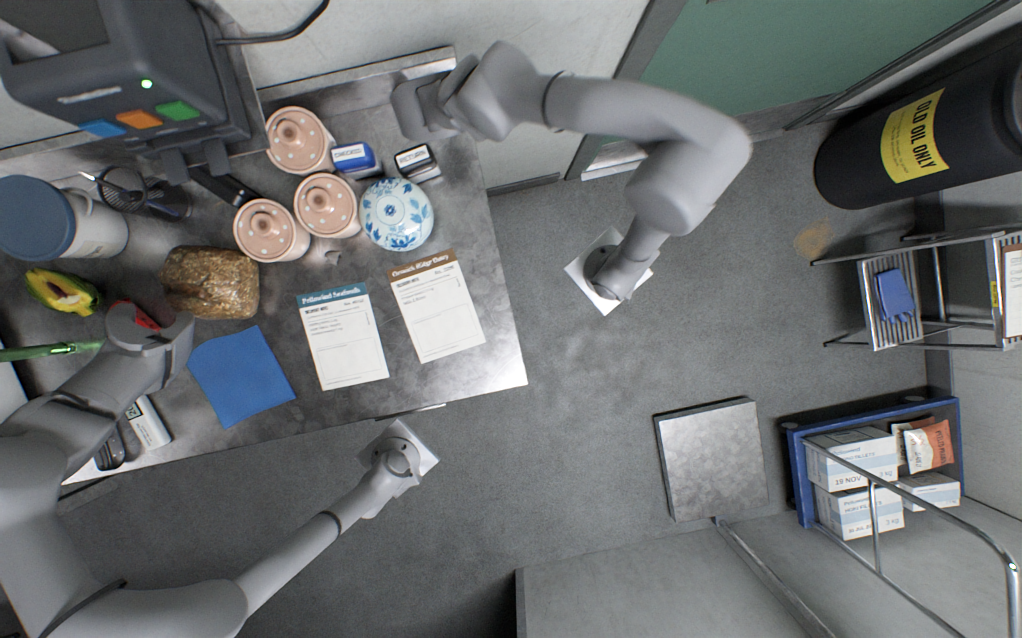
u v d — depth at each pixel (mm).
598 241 729
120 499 1751
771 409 1737
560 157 1316
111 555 1789
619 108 266
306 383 774
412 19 555
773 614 1334
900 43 1003
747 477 1696
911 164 1233
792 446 1606
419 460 775
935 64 1217
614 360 1695
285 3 482
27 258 622
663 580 1577
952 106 1089
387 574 1823
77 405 410
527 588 1693
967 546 1429
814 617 1218
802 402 1735
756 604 1385
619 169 1582
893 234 1637
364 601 1841
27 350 682
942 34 995
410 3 525
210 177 641
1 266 734
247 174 717
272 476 1746
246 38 476
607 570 1694
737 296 1664
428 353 768
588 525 1803
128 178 715
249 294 707
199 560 1799
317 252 739
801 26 810
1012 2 879
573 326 1671
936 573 1352
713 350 1696
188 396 774
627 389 1714
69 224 618
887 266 1415
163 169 509
